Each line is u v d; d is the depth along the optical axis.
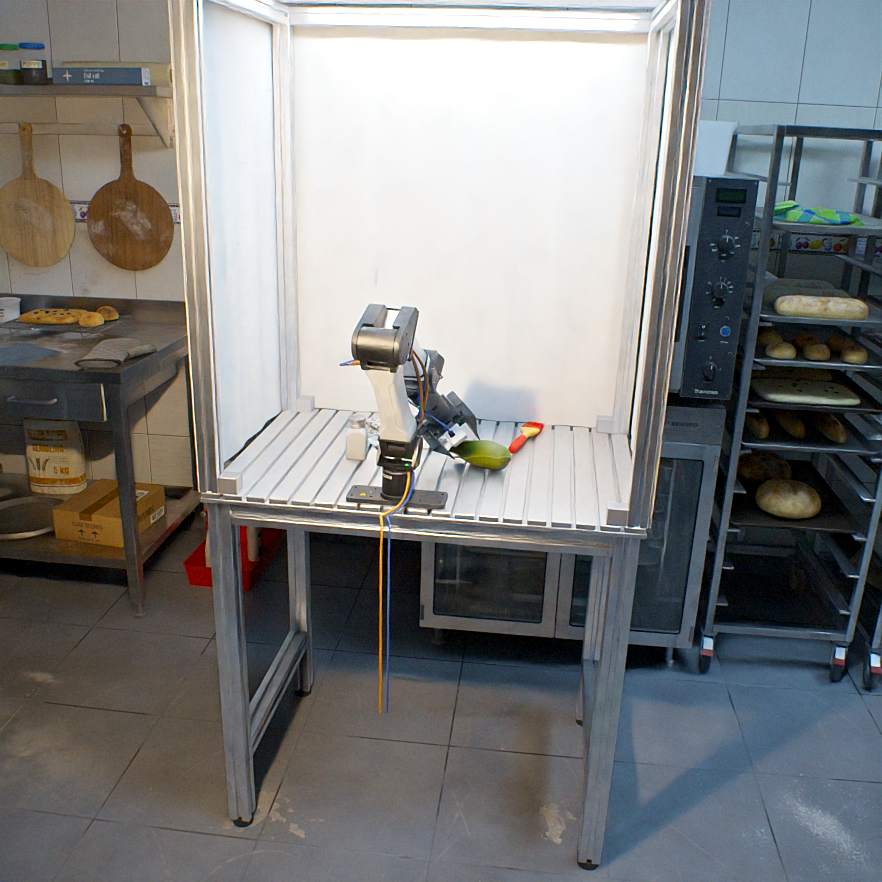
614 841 2.083
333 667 2.732
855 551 3.060
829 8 2.732
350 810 2.155
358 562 3.398
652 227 2.057
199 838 2.048
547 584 2.667
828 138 2.784
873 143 2.847
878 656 2.668
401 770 2.299
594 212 2.099
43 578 3.190
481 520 1.732
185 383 3.393
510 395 2.271
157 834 2.054
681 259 1.533
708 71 2.834
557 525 1.715
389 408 1.658
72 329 3.154
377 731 2.447
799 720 2.540
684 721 2.527
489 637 2.923
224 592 1.888
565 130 2.043
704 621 2.742
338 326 2.271
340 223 2.183
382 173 2.134
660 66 1.933
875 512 2.551
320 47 2.055
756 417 2.676
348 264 2.213
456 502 1.817
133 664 2.705
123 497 2.808
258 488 1.822
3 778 2.204
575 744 2.419
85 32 3.004
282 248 2.176
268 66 2.021
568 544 1.740
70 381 2.664
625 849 2.059
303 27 2.042
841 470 2.762
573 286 2.161
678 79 1.430
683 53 1.416
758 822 2.150
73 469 3.348
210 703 2.538
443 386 2.283
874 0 2.710
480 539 1.757
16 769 2.238
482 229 2.149
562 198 2.093
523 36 1.990
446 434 1.888
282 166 2.119
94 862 1.964
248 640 2.857
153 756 2.312
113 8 2.969
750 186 2.209
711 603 2.703
